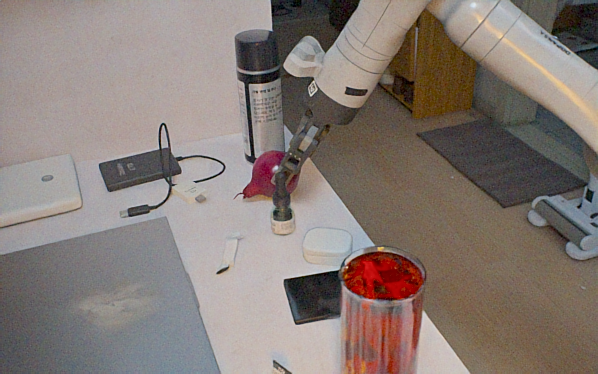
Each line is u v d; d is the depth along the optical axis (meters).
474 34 0.640
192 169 0.940
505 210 2.126
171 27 0.916
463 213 2.118
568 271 1.841
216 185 0.897
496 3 0.632
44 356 0.591
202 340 0.603
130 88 0.942
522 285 1.793
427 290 1.787
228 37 0.954
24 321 0.633
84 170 0.947
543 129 2.641
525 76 0.638
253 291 0.697
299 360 0.608
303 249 0.732
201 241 0.781
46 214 0.829
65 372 0.574
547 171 2.331
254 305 0.677
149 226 0.773
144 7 0.888
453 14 0.645
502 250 1.936
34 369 0.578
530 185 2.249
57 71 0.892
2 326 0.628
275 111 0.897
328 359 0.608
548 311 1.699
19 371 0.576
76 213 0.845
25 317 0.639
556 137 2.574
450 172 2.356
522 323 1.663
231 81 0.993
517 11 0.638
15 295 0.669
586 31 3.709
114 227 0.813
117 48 0.904
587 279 1.807
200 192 0.862
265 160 0.825
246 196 0.840
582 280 1.804
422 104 2.736
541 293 1.762
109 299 0.658
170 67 0.947
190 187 0.874
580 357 1.555
